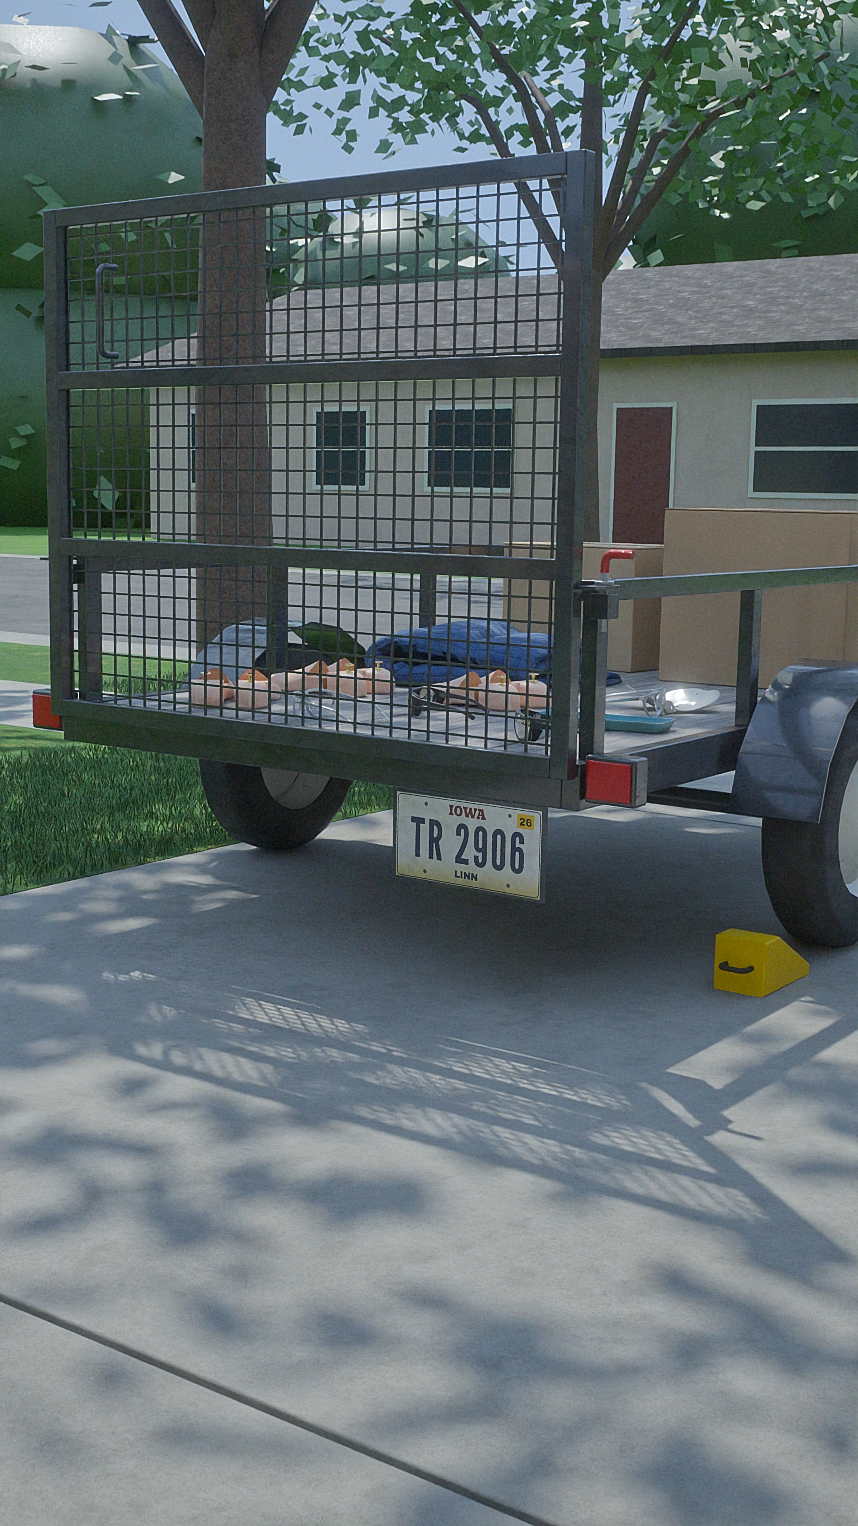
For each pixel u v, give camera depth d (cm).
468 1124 246.4
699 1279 198.9
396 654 408.6
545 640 401.3
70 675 351.6
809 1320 189.5
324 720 314.6
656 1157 235.4
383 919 363.4
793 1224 214.5
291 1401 170.7
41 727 361.1
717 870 416.9
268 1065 270.1
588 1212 216.9
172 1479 156.9
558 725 282.6
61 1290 193.4
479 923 361.4
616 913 372.2
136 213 323.7
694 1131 245.3
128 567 339.0
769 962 311.8
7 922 355.2
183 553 326.5
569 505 276.8
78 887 387.3
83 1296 192.0
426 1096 257.5
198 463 779.6
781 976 316.8
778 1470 160.2
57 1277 196.5
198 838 435.8
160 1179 224.9
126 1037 282.5
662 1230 212.0
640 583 295.3
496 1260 202.9
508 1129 244.7
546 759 284.7
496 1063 273.0
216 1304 190.7
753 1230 212.5
